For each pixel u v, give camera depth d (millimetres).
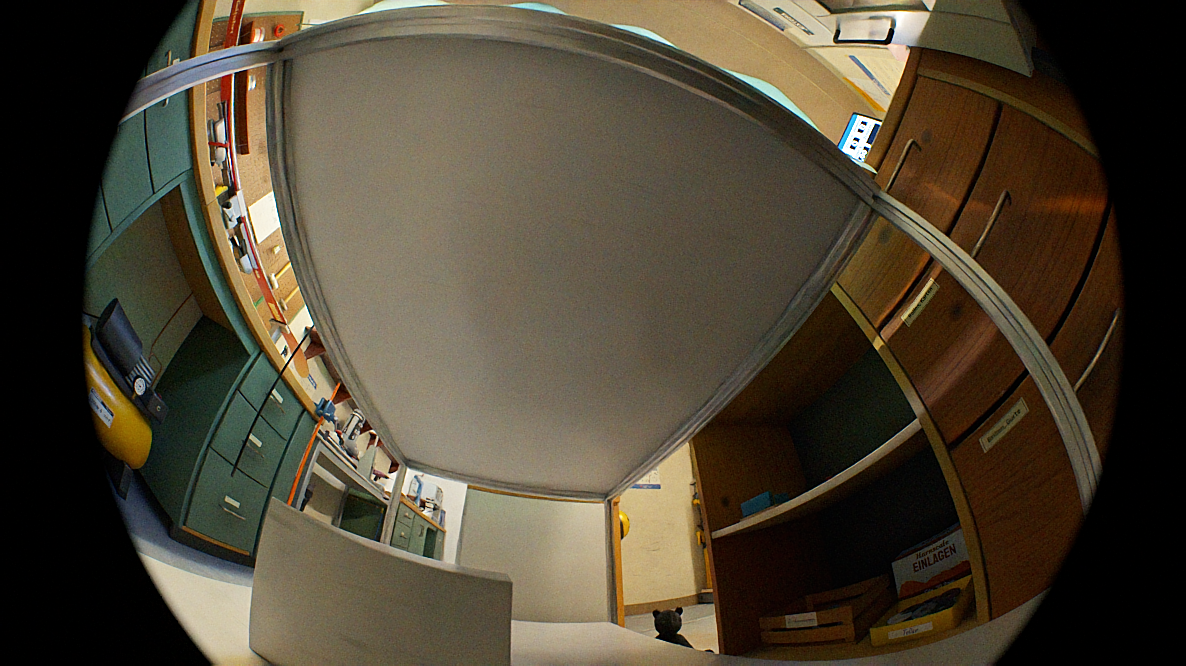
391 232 332
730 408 929
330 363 1558
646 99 250
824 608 412
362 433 2069
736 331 477
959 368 213
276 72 118
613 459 825
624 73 232
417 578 161
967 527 110
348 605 107
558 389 569
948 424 210
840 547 603
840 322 675
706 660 259
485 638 141
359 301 406
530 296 416
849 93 1217
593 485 1008
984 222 169
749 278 404
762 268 392
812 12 318
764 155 284
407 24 151
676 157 293
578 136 276
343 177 267
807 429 960
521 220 339
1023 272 105
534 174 302
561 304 428
